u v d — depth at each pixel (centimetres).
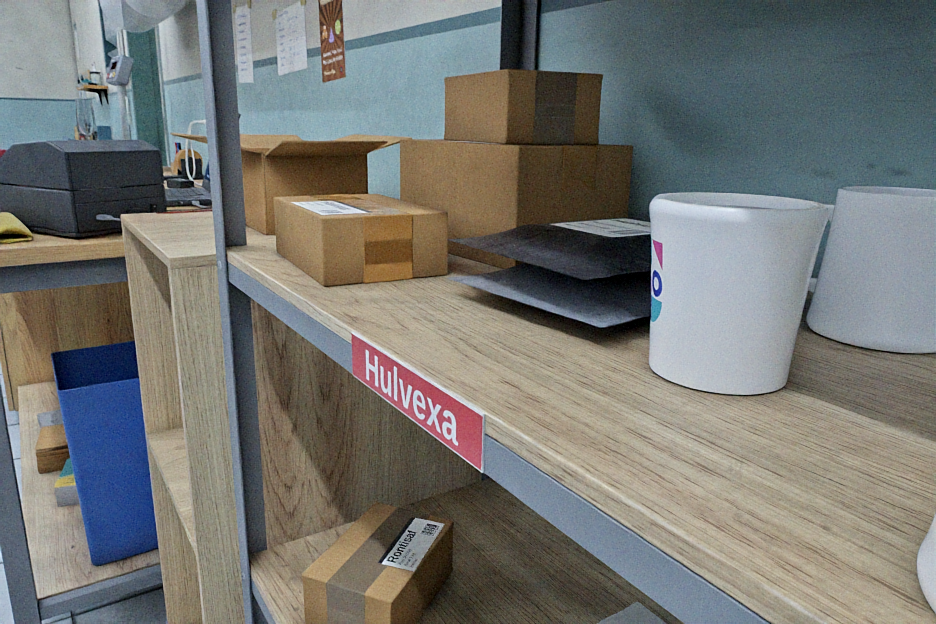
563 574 84.1
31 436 196.1
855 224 44.5
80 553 144.0
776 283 34.3
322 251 57.6
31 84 627.1
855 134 57.4
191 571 134.5
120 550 141.3
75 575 137.0
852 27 56.6
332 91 148.1
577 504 28.5
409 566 73.8
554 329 47.6
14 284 113.8
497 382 37.6
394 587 70.5
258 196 97.0
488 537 91.4
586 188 68.8
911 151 54.0
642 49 75.3
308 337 54.6
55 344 235.7
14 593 124.0
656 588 25.3
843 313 45.4
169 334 121.9
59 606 129.7
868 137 56.6
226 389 87.4
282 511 95.8
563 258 47.3
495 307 53.1
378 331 46.4
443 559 80.8
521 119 65.8
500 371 39.3
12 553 122.3
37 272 115.2
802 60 60.4
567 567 85.5
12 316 226.7
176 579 133.2
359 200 69.9
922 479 28.0
